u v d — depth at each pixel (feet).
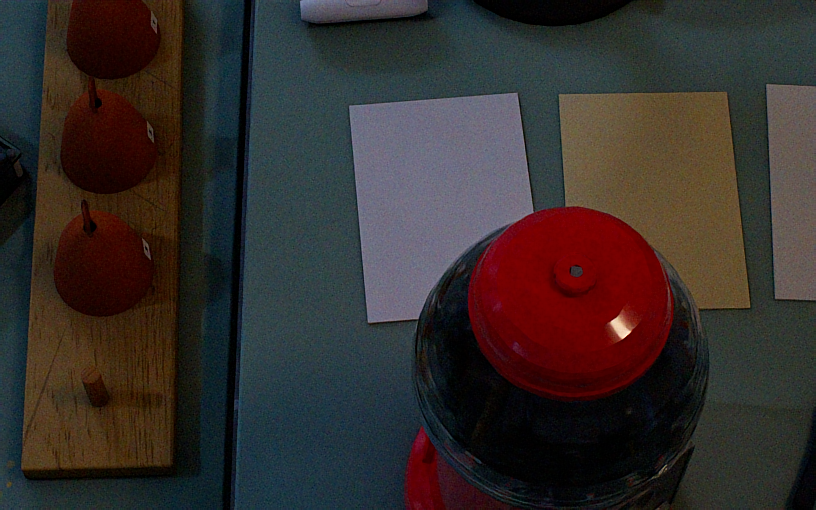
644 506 3.147
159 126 3.971
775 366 3.615
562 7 3.941
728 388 3.596
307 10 3.923
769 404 3.581
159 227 3.866
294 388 3.604
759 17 3.966
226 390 3.764
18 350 3.805
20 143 4.017
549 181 3.797
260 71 3.917
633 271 2.711
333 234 3.748
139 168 3.889
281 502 3.503
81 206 3.591
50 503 3.661
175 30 4.076
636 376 2.720
